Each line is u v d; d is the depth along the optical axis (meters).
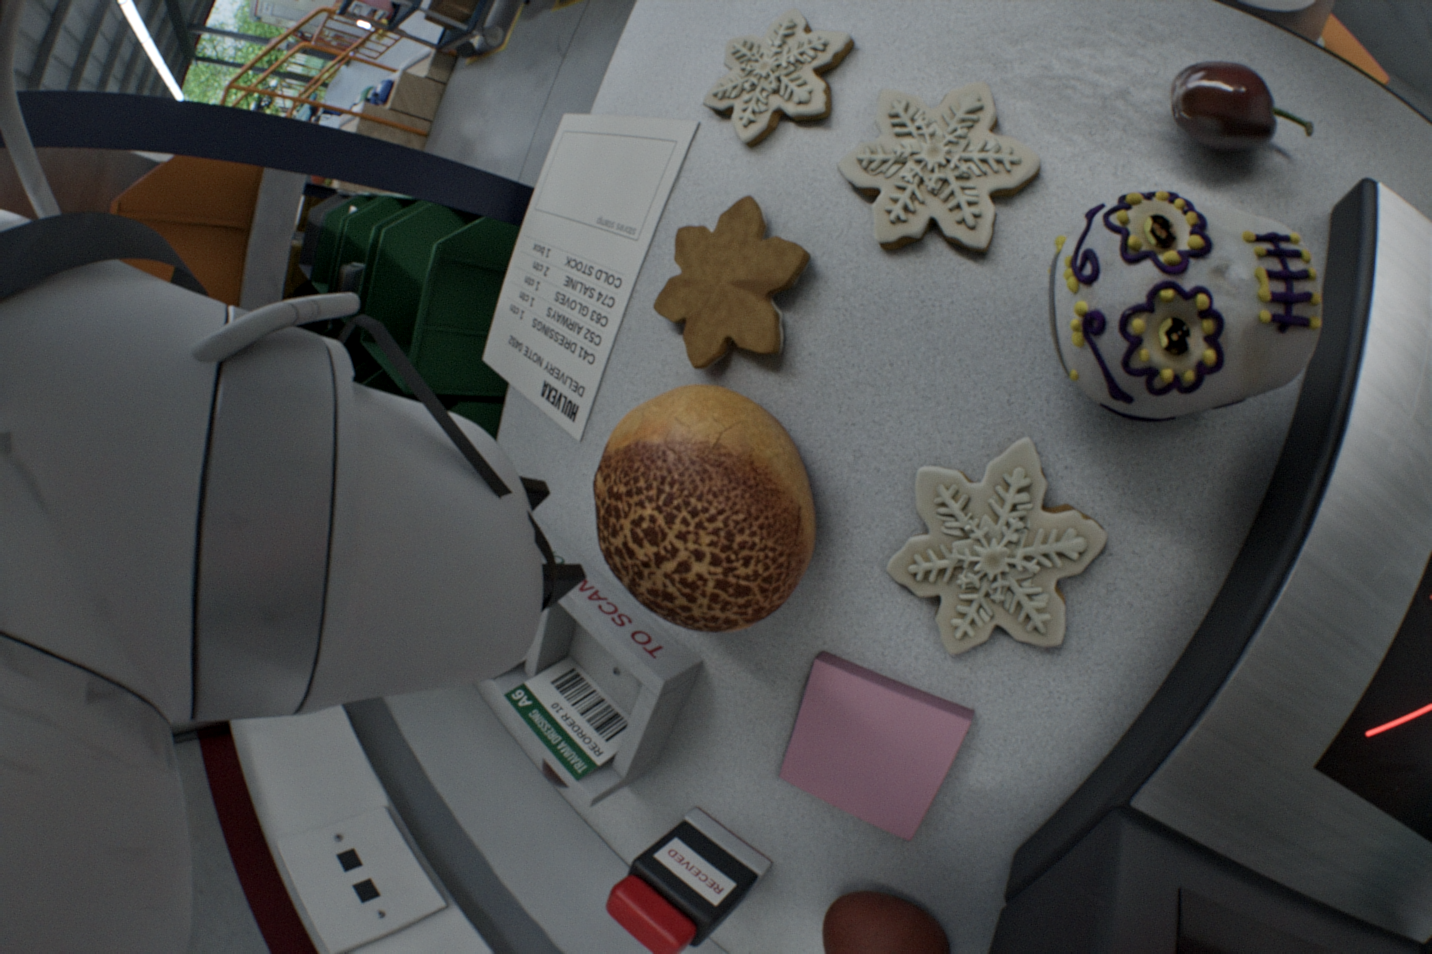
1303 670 0.074
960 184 0.167
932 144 0.170
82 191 0.253
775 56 0.211
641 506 0.194
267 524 0.052
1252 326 0.074
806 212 0.221
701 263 0.243
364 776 0.272
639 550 0.197
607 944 0.251
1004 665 0.175
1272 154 0.090
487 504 0.102
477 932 0.205
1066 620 0.160
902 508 0.202
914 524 0.199
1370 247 0.054
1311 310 0.062
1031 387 0.168
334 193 1.052
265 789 0.218
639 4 0.283
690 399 0.208
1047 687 0.163
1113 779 0.123
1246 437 0.115
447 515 0.091
